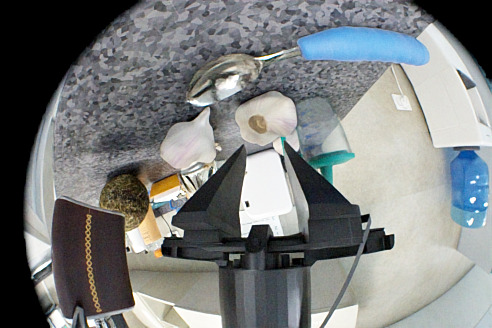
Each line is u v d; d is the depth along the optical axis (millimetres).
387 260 617
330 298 404
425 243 554
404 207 536
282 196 400
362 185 550
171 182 289
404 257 597
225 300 61
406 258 597
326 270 554
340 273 506
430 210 506
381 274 643
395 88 376
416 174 482
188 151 116
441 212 489
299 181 76
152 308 661
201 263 781
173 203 681
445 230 504
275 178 390
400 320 735
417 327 554
